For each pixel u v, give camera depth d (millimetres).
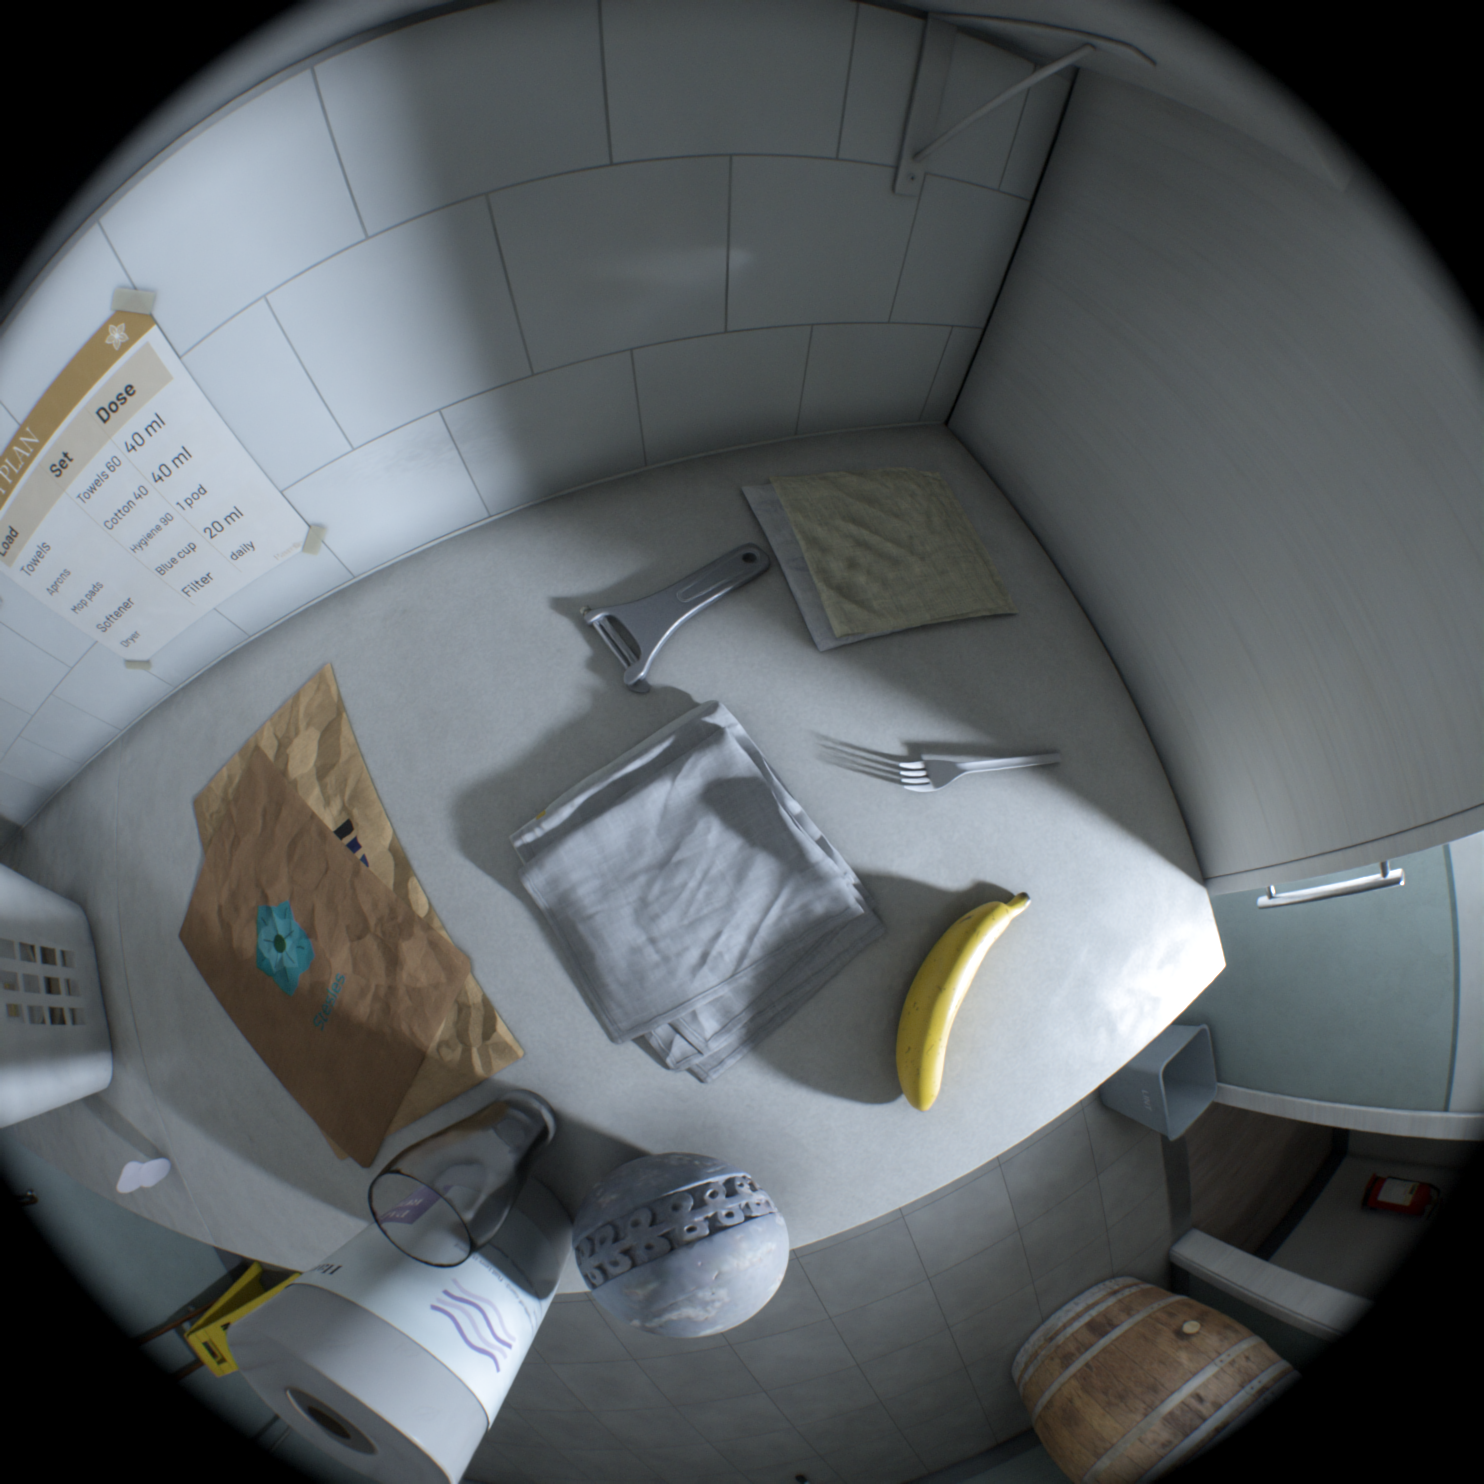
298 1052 249
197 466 193
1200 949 298
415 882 304
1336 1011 413
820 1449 489
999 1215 884
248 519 262
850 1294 808
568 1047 277
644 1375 663
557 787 332
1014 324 319
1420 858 269
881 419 454
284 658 359
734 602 382
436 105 85
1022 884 319
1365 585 131
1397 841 128
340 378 218
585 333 279
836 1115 267
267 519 275
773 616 379
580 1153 252
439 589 382
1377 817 146
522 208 173
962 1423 492
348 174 98
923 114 144
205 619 309
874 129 161
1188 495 248
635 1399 609
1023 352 329
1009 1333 686
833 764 343
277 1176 203
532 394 311
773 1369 689
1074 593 409
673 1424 559
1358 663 150
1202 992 817
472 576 386
